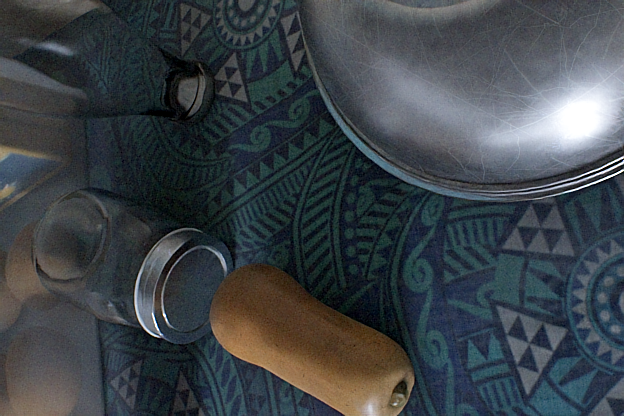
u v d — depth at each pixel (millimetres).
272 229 494
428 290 414
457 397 394
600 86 299
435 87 332
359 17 352
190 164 553
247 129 519
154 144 583
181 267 467
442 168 365
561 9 293
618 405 341
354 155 458
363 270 443
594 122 310
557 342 364
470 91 323
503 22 304
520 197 353
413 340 416
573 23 292
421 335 413
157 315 458
